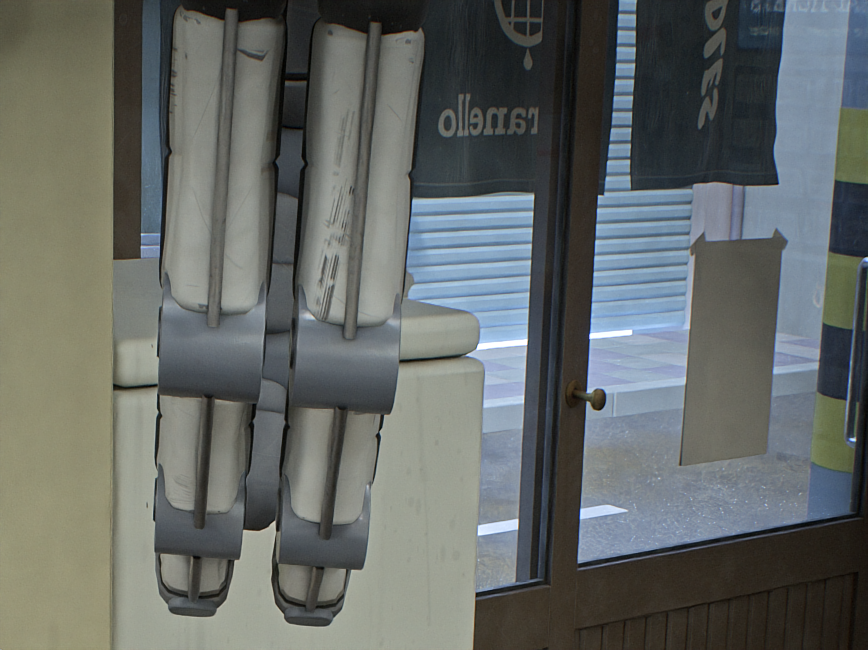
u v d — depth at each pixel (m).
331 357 0.326
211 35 0.310
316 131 0.322
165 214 0.328
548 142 2.829
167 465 0.349
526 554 3.010
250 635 1.074
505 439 9.351
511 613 2.941
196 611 0.379
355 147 0.317
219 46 0.311
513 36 2.955
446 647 1.159
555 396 2.924
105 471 0.856
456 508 1.143
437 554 1.141
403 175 0.325
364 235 0.321
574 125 2.836
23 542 0.839
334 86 0.314
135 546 1.021
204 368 0.327
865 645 3.517
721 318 3.174
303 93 0.381
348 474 0.345
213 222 0.319
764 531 3.318
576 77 2.823
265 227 0.327
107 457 0.855
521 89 2.974
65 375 0.836
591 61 2.829
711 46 3.197
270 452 0.399
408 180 0.326
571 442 2.946
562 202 2.865
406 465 1.115
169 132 0.323
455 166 2.927
